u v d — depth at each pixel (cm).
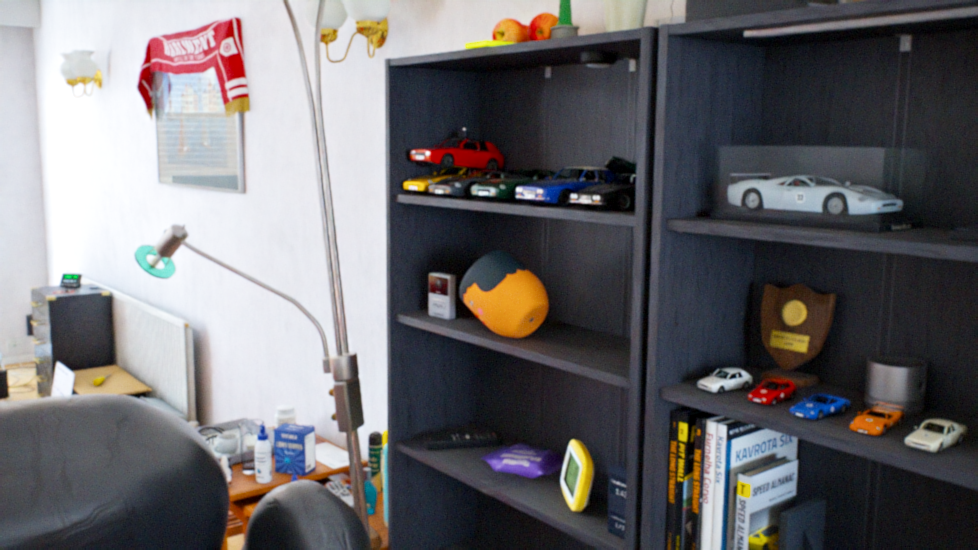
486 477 196.0
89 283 475.4
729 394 147.3
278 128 313.3
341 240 285.2
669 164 146.0
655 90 147.4
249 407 353.2
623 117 185.7
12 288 583.3
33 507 98.7
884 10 114.9
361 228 275.0
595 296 196.4
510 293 181.3
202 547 116.8
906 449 121.4
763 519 145.5
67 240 548.7
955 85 133.9
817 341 150.3
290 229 312.5
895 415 130.5
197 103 364.6
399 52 250.9
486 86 219.6
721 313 159.7
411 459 222.5
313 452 268.3
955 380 137.5
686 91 146.5
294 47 299.1
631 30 148.1
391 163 208.7
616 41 151.4
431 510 228.5
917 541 144.3
